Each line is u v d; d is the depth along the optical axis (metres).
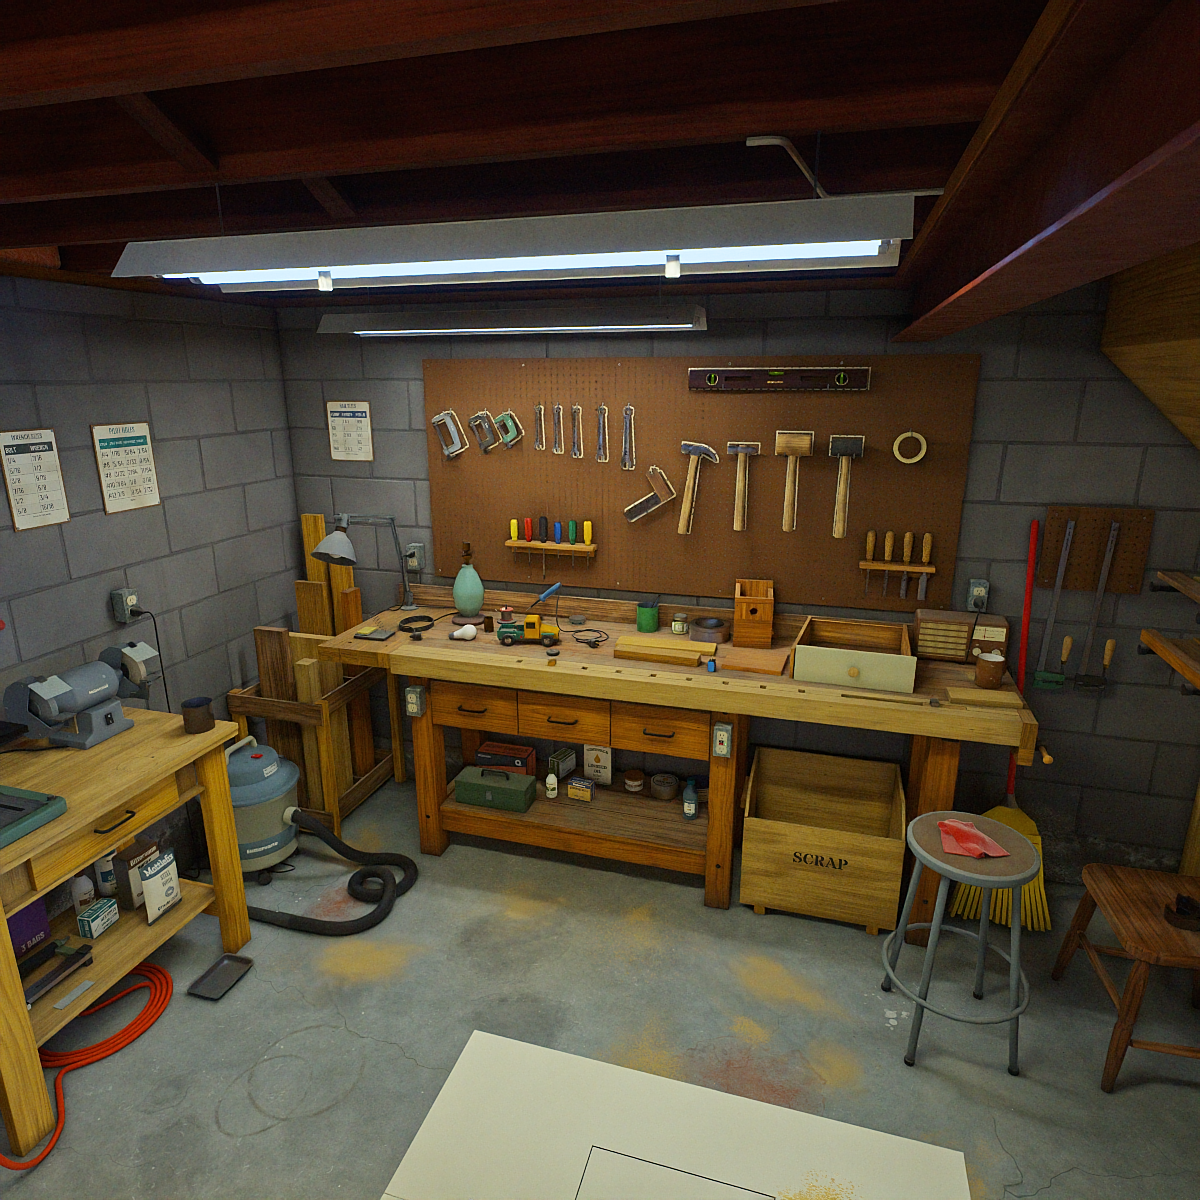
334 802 3.159
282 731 3.242
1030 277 0.913
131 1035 2.257
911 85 1.001
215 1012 2.351
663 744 2.693
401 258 1.147
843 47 1.012
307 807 3.350
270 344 3.258
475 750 3.411
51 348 2.355
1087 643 2.645
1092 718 2.761
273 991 2.431
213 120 1.288
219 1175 1.870
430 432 3.182
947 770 2.434
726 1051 2.210
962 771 2.944
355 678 3.304
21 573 2.318
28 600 2.345
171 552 2.847
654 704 2.686
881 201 0.982
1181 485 2.503
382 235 1.177
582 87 1.114
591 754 3.199
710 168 1.460
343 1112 2.030
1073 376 2.511
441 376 3.106
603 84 1.105
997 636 2.628
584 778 3.121
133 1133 1.975
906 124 1.034
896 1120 2.004
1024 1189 1.833
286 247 1.218
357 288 3.028
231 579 3.143
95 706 2.320
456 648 2.868
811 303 2.677
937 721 2.314
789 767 3.001
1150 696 2.688
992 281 0.951
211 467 2.997
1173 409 2.343
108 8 0.856
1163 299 2.003
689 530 2.977
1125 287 2.282
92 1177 1.866
